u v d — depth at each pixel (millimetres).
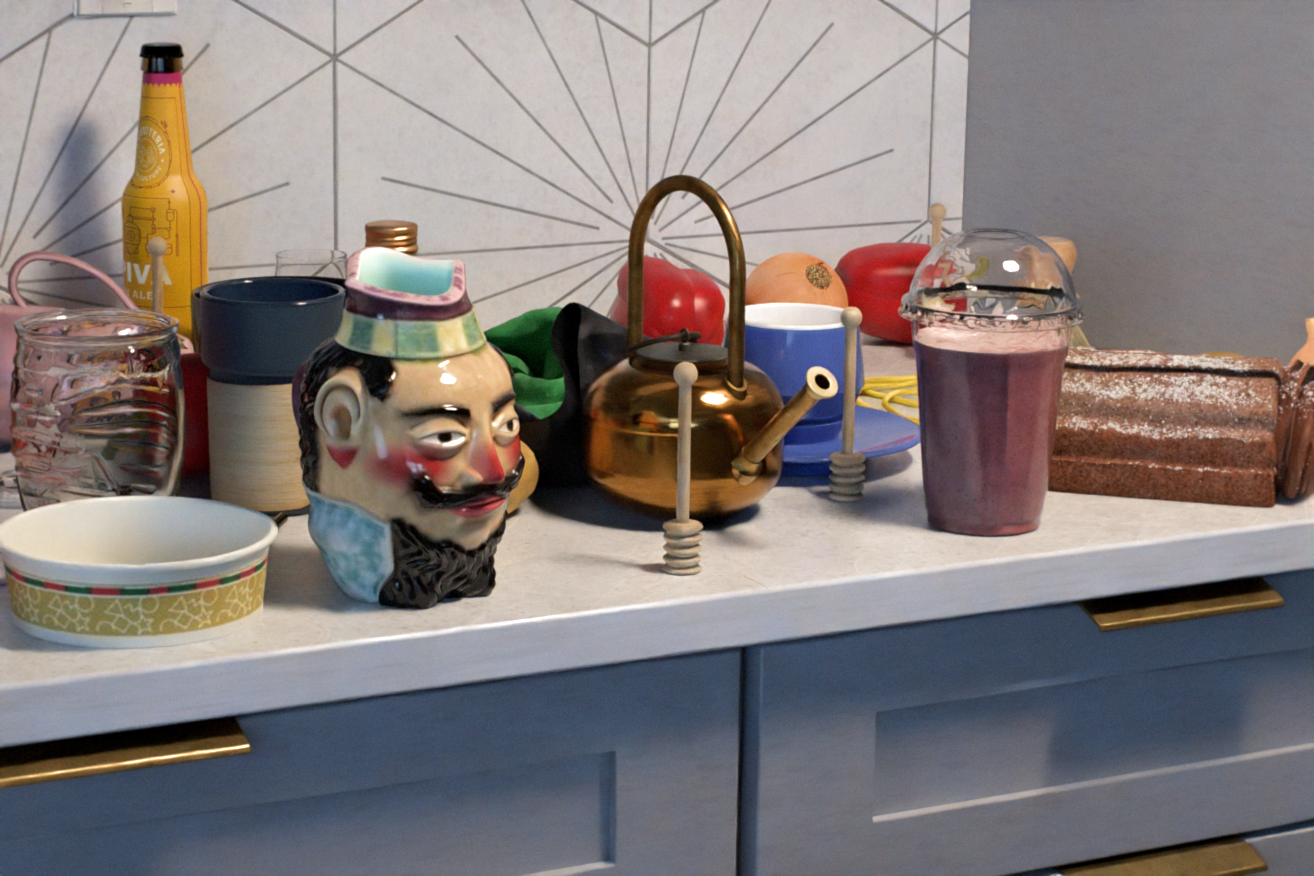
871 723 1659
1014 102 2294
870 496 1782
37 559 1461
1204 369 1781
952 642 1673
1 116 2011
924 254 2205
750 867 1650
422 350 1517
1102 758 1745
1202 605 1721
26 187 2028
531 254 2207
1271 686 1792
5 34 2001
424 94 2144
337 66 2110
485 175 2178
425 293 1573
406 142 2145
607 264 2237
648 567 1624
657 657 1567
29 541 1546
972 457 1682
